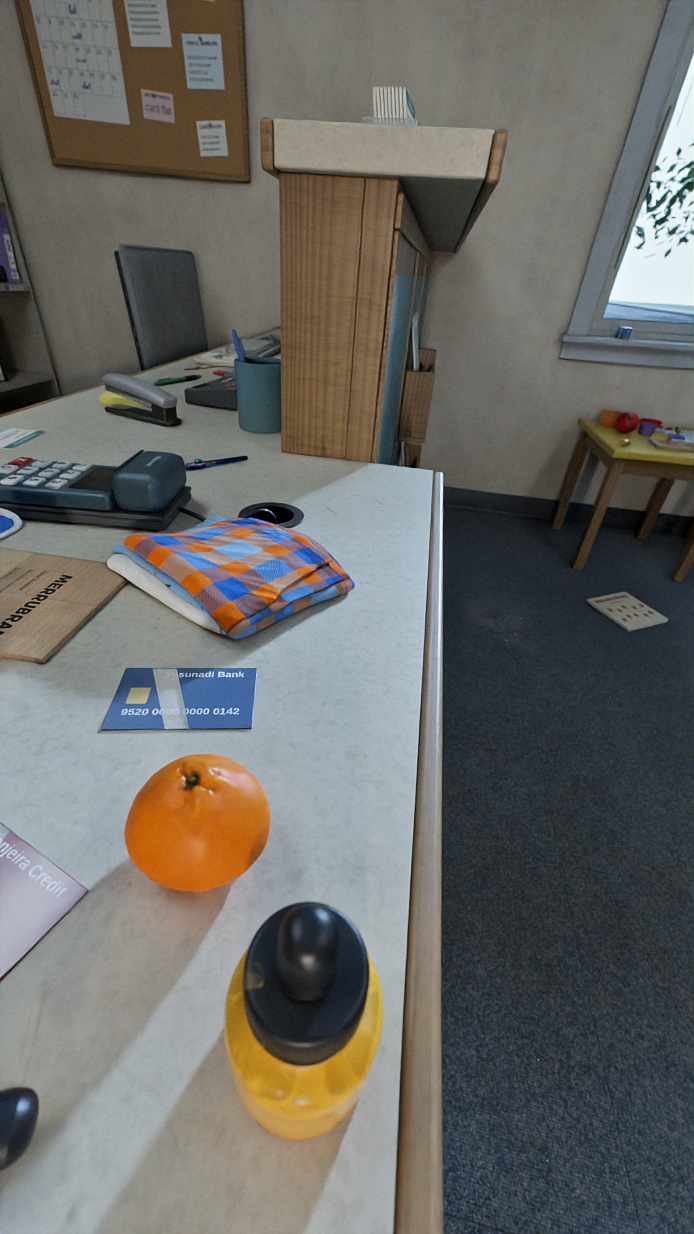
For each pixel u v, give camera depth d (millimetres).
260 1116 148
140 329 1714
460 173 500
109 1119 157
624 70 1642
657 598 1926
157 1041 172
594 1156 686
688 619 1815
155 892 212
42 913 201
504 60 1669
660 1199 662
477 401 2251
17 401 2589
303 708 306
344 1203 147
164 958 192
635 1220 646
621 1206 654
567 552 2207
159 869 192
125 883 214
